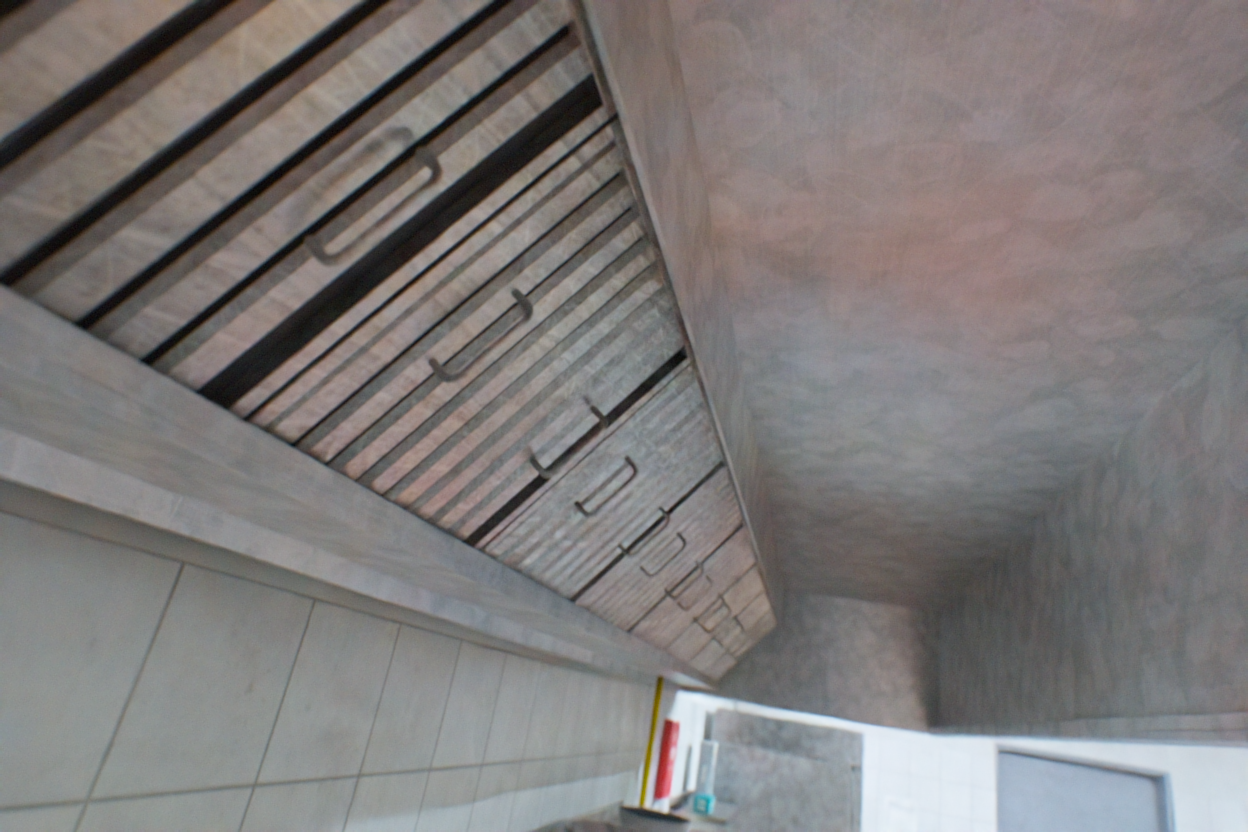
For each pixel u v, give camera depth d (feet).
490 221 1.765
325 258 1.426
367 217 1.532
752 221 2.876
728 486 4.419
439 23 1.359
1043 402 3.839
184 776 2.227
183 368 1.478
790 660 10.000
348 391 1.826
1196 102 2.037
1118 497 4.033
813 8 1.981
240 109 1.275
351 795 3.051
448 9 1.353
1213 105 2.036
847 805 11.765
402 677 3.377
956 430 4.356
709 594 6.029
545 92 1.623
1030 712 5.389
